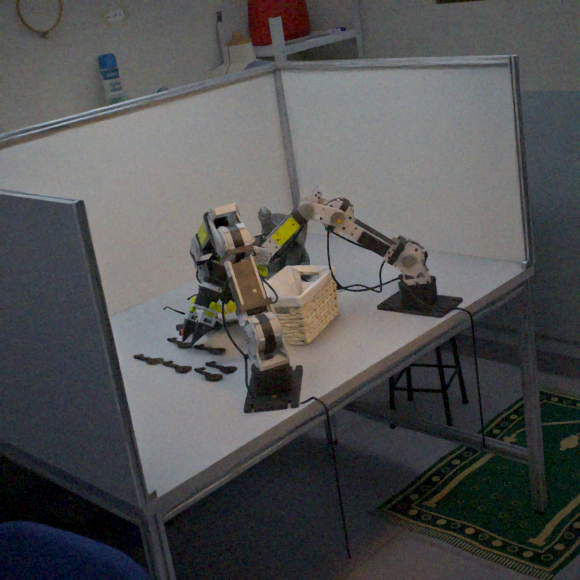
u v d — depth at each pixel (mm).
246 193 3313
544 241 3856
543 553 2912
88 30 3546
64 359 1904
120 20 3643
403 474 3456
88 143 2835
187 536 3276
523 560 2893
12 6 3316
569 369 3968
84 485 2035
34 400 2060
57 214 1744
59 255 1786
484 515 3144
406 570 2936
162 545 1949
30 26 3351
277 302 2504
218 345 2616
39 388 2024
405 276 2673
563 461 3382
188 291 3078
